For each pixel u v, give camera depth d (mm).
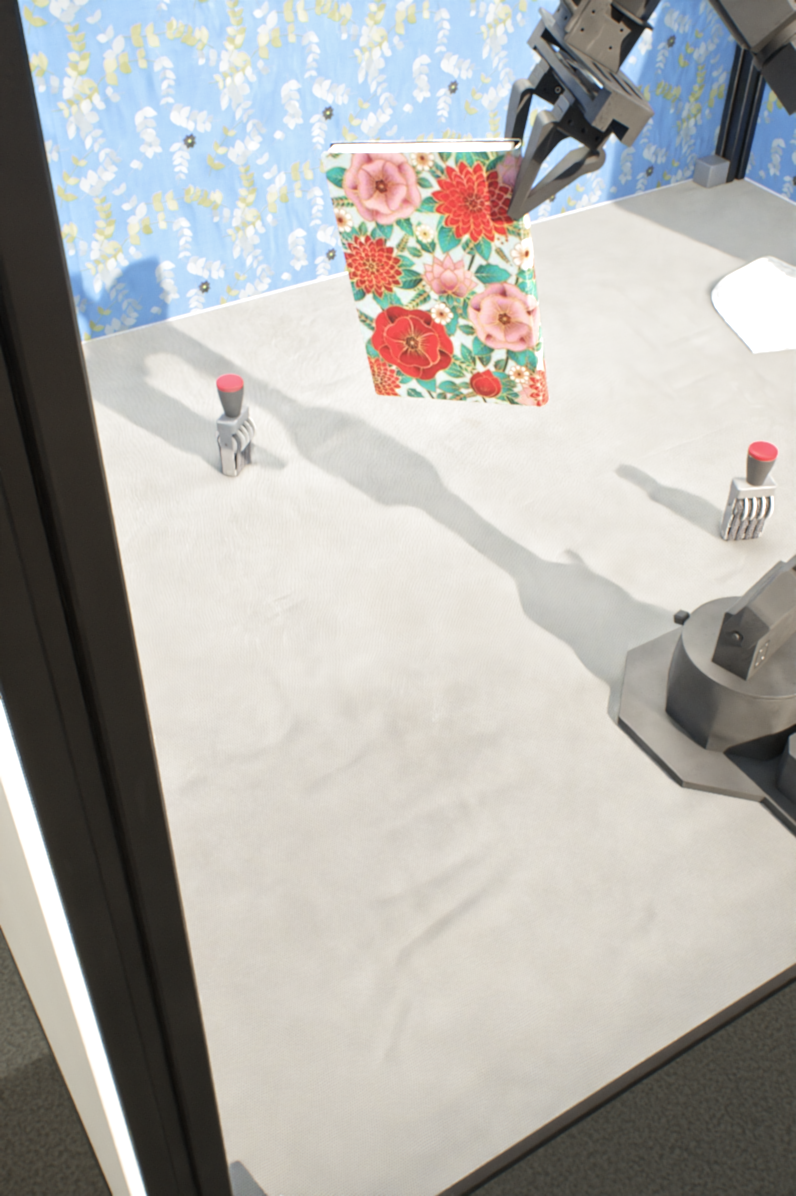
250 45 1415
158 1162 536
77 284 1474
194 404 1428
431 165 855
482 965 883
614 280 1680
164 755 1025
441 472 1337
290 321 1578
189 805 986
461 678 1100
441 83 1583
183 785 1002
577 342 1553
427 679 1098
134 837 393
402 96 1563
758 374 1503
